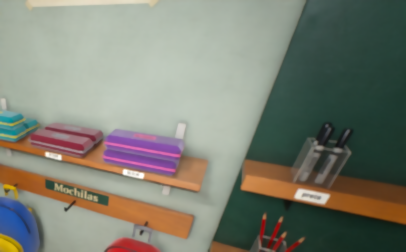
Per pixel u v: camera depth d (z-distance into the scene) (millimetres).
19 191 1400
